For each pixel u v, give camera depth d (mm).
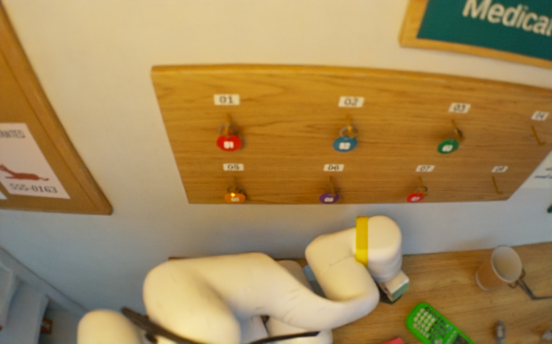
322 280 529
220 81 412
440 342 770
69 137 506
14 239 840
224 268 416
